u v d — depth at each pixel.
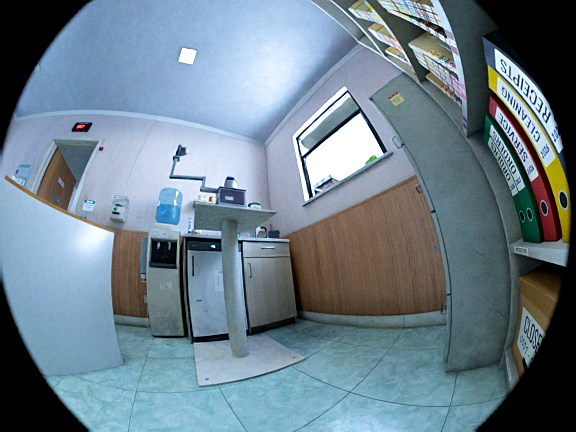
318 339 0.962
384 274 0.962
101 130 1.113
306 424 0.218
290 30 0.995
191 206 1.741
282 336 1.112
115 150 1.254
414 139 0.475
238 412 0.278
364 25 0.339
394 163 0.981
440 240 0.387
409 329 0.676
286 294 1.489
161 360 0.531
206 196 1.894
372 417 0.176
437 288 0.626
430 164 0.426
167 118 1.797
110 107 1.135
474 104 0.147
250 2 0.619
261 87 1.722
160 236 1.171
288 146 2.189
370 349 0.637
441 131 0.370
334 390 0.382
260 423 0.230
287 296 1.487
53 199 0.732
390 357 0.487
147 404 0.163
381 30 0.280
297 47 1.210
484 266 0.223
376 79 1.039
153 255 1.160
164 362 0.521
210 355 0.725
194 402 0.283
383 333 0.775
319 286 1.451
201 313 1.004
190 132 2.019
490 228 0.222
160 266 1.082
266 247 1.555
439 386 0.149
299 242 1.774
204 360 0.648
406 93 0.469
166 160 1.694
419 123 0.446
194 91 1.554
